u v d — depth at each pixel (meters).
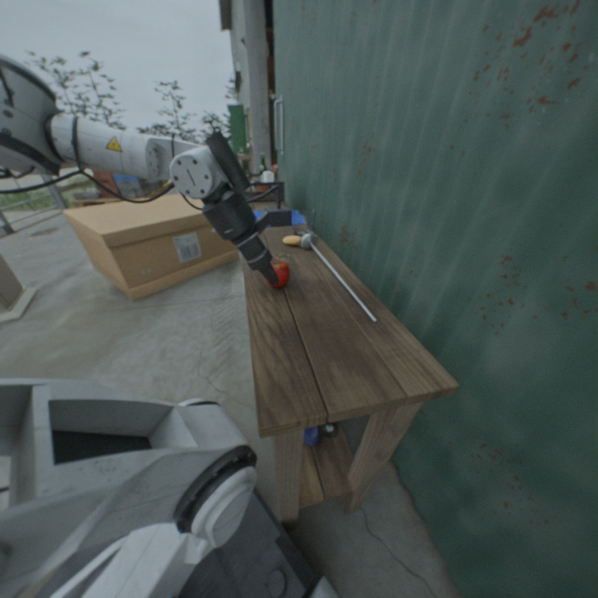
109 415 0.291
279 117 2.001
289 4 1.391
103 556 0.452
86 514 0.187
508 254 0.389
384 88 0.644
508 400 0.427
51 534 0.172
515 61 0.352
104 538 0.248
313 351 0.393
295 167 1.700
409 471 0.744
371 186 0.775
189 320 1.590
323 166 1.179
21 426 0.244
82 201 4.182
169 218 1.775
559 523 0.373
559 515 0.374
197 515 0.313
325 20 0.951
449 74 0.461
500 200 0.396
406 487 0.819
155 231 1.705
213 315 1.638
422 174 0.559
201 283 2.014
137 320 1.587
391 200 0.675
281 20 1.581
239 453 0.361
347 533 0.721
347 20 0.800
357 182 0.848
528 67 0.344
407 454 0.768
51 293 1.866
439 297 0.550
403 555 0.683
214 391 1.134
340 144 0.954
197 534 0.319
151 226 1.675
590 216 0.297
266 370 0.359
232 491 0.335
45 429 0.210
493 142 0.400
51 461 0.190
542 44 0.327
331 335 0.426
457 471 0.552
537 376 0.376
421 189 0.572
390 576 0.650
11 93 0.305
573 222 0.318
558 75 0.308
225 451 0.351
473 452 0.503
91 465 0.203
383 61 0.650
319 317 0.470
